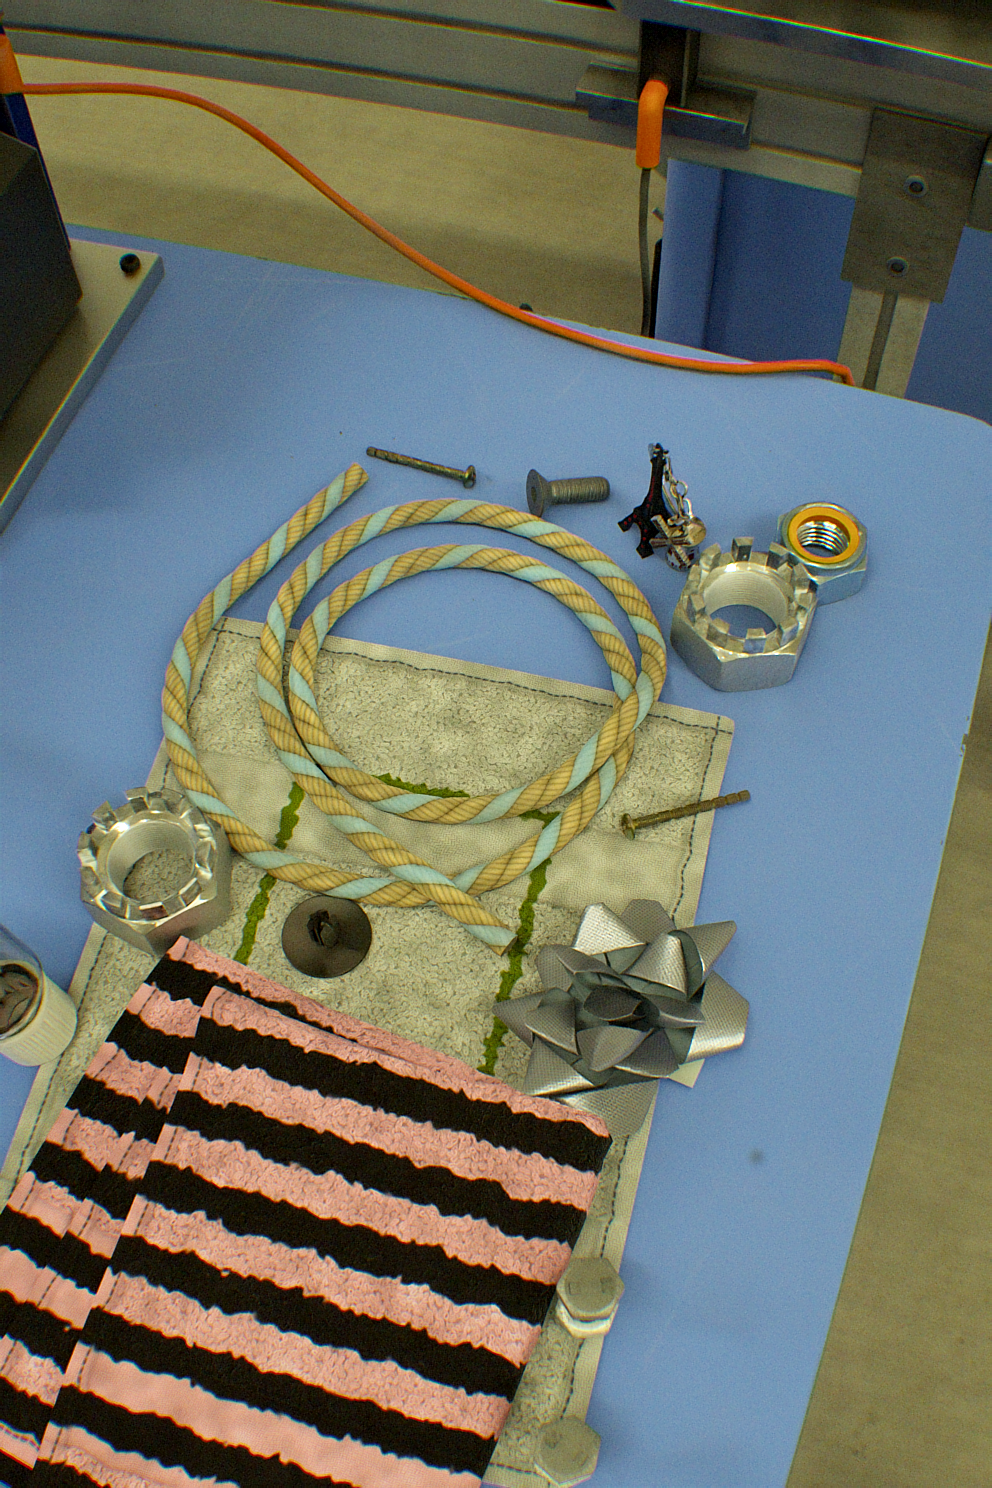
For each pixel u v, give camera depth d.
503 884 0.510
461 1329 0.429
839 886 0.515
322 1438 0.415
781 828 0.526
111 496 0.604
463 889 0.505
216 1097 0.465
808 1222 0.461
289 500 0.600
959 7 0.676
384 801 0.522
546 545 0.581
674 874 0.515
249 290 0.658
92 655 0.567
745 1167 0.470
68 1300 0.438
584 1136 0.439
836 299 1.303
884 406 0.618
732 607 0.571
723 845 0.524
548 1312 0.446
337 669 0.557
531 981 0.498
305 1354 0.427
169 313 0.653
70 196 1.994
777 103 0.756
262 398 0.627
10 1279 0.445
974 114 0.721
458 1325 0.430
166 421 0.622
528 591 0.576
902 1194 1.331
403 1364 0.425
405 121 2.046
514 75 0.793
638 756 0.537
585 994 0.486
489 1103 0.448
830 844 0.523
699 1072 0.485
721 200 1.250
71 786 0.541
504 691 0.551
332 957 0.501
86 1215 0.451
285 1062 0.467
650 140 0.738
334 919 0.495
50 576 0.586
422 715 0.547
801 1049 0.488
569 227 1.930
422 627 0.570
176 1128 0.460
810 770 0.537
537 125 0.819
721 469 0.603
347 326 0.646
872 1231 1.316
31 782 0.542
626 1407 0.435
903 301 0.844
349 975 0.500
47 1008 0.472
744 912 0.512
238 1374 0.424
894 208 0.785
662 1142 0.475
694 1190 0.467
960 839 1.499
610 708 0.546
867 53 0.669
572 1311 0.403
